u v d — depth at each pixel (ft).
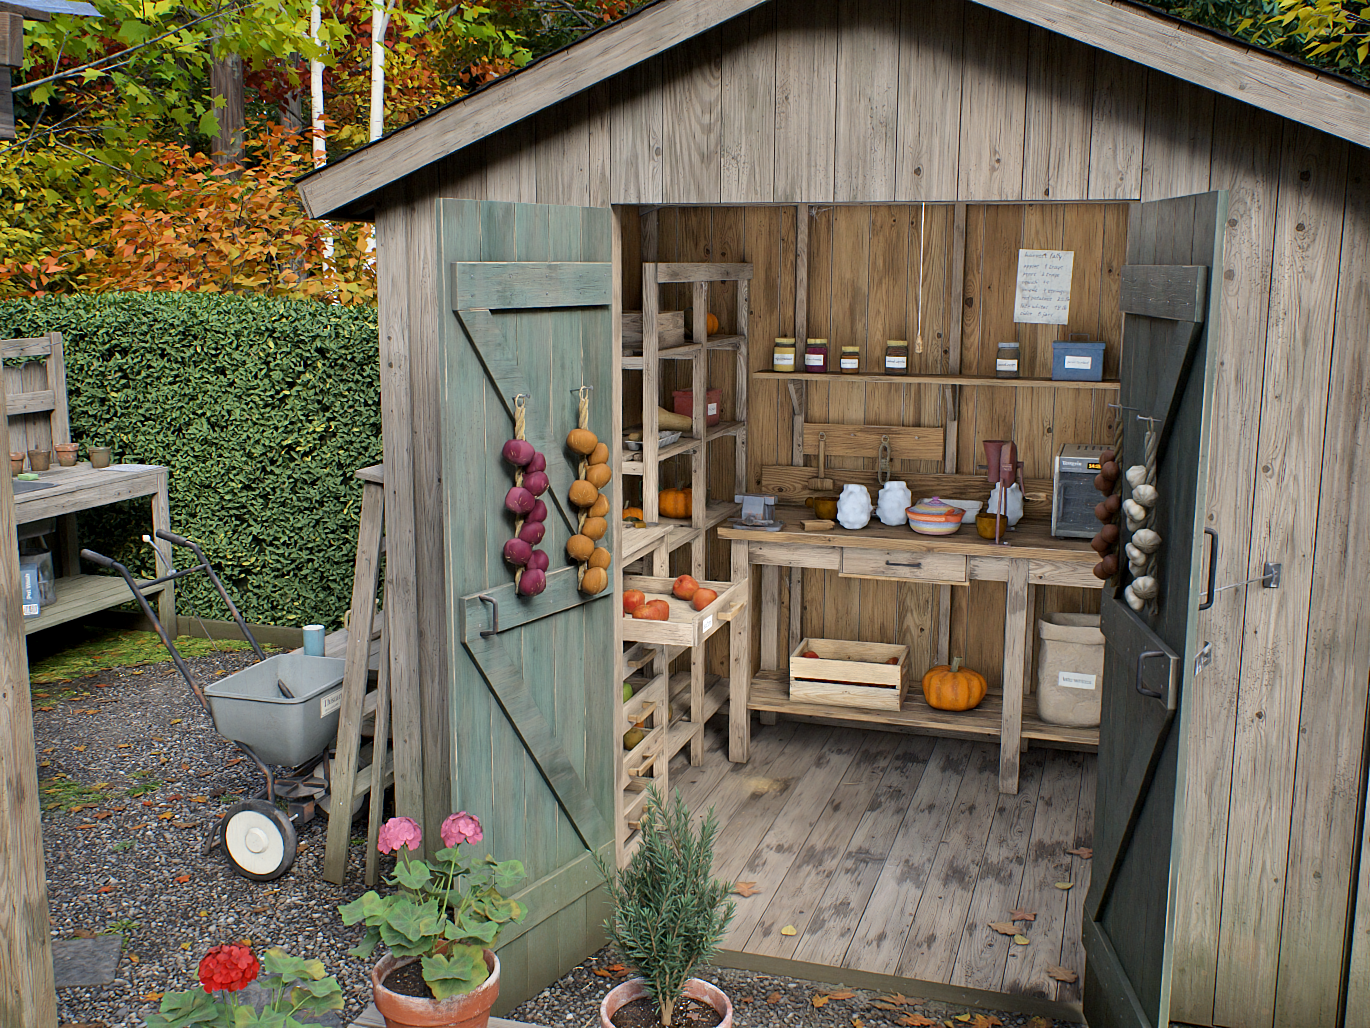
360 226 71.782
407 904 5.382
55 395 21.759
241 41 43.541
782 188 10.826
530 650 10.795
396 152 11.274
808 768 16.592
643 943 5.161
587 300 10.870
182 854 14.191
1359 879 10.349
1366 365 9.798
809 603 18.147
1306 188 9.722
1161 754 8.950
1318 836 10.441
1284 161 9.735
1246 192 9.840
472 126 11.037
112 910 12.911
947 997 11.439
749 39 10.706
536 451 10.515
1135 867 9.541
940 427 17.244
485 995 5.555
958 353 16.822
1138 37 9.471
